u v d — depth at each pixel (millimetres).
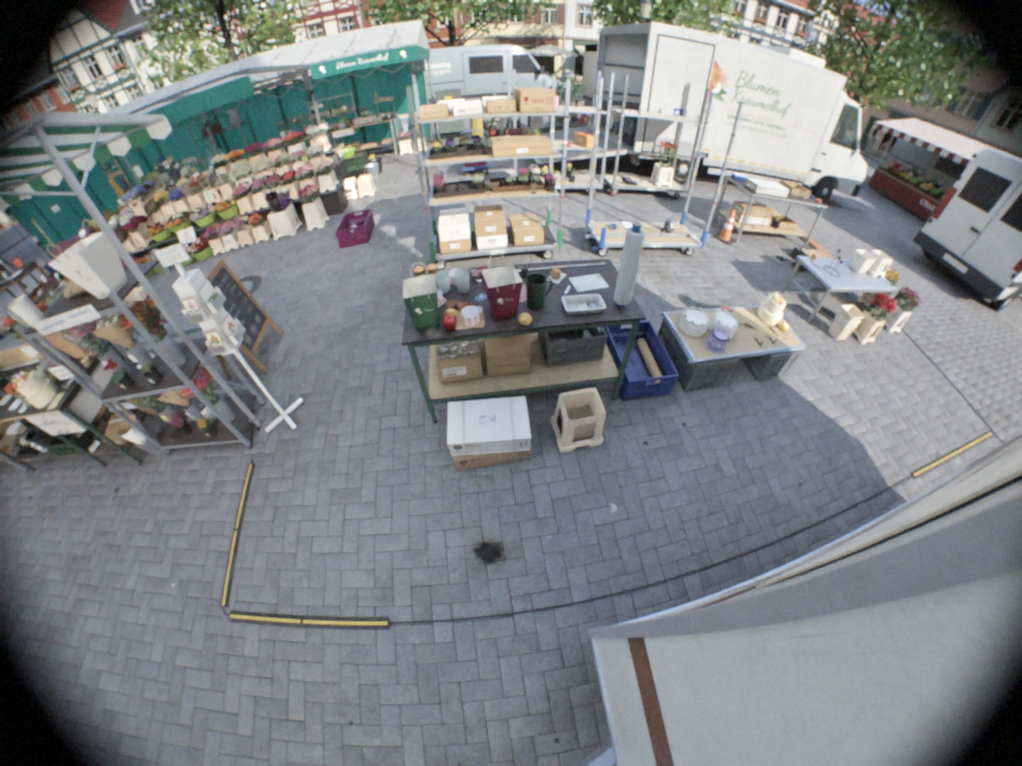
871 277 3060
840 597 201
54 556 1520
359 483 2171
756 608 308
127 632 1328
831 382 2681
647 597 1713
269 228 4716
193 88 2463
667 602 1685
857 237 5108
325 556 1847
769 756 260
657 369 2663
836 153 5133
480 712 1343
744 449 2289
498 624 1648
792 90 4179
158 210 4315
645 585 1758
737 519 1965
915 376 2725
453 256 3532
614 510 2061
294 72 3916
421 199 5091
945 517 256
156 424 2405
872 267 3066
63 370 1322
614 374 2420
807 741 215
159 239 4255
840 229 5253
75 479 1964
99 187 5758
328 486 2146
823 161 5294
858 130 4703
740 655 348
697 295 3443
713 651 412
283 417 2461
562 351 2526
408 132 6826
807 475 2114
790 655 263
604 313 1984
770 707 277
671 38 3598
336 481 2172
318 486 2143
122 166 5651
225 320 1725
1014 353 3043
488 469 2255
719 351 2437
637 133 4832
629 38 5018
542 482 2195
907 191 7131
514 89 2564
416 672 1464
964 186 3451
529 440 2079
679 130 4711
